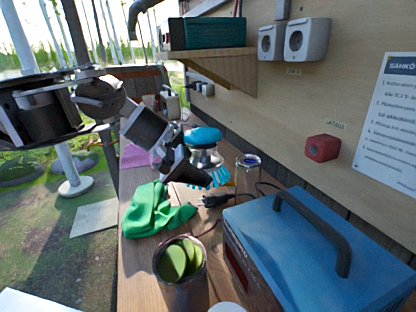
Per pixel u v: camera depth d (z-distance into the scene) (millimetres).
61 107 270
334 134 421
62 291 1124
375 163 355
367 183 376
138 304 335
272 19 522
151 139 286
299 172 540
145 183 658
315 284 224
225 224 337
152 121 286
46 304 636
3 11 1351
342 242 222
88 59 1219
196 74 1118
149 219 471
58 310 619
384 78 319
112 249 1360
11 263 1297
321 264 245
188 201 553
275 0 500
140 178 686
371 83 338
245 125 762
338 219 307
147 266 396
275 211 330
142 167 753
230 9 699
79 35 1160
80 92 259
